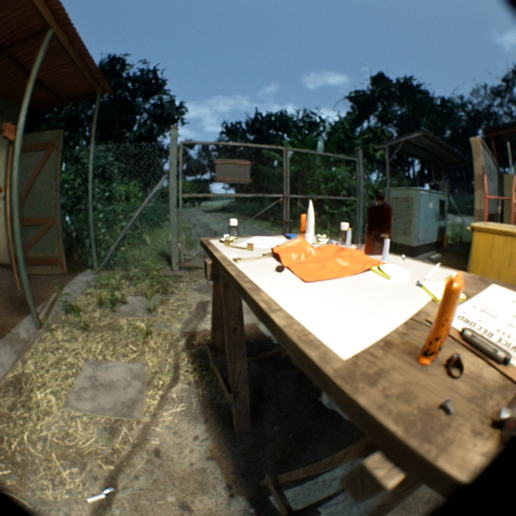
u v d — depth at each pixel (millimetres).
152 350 1171
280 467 403
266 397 816
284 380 929
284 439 546
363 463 66
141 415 642
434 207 2771
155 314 1634
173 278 2537
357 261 520
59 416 465
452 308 118
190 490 297
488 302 161
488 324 118
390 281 369
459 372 89
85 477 216
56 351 916
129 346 1173
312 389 830
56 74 1545
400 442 60
